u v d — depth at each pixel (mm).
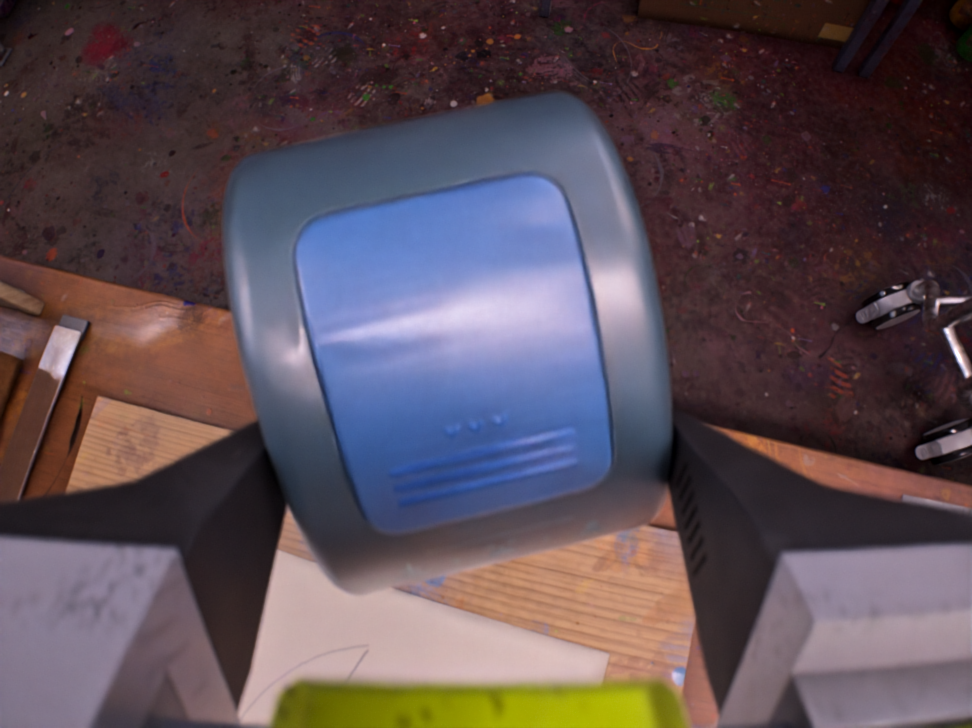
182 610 82
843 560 80
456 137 123
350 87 1540
